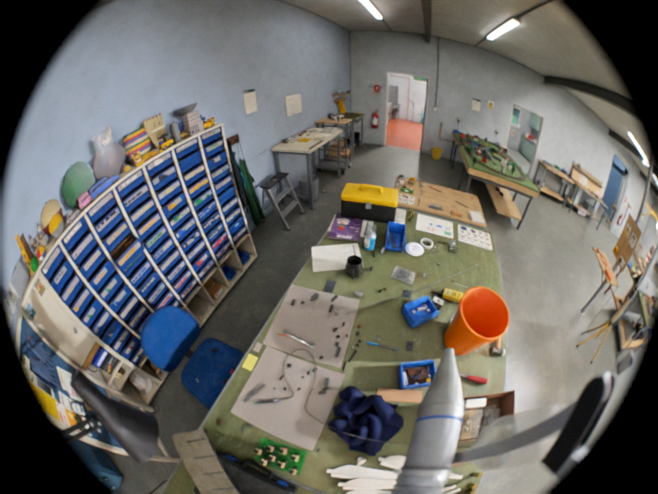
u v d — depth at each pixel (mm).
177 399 1213
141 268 1107
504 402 562
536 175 3807
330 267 1322
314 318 1068
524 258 2307
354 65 4271
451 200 1880
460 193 1988
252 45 1724
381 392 769
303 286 1222
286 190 2870
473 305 883
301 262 2452
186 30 929
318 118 3758
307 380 826
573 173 2977
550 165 3275
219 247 1966
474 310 894
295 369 866
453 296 1066
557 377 983
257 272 2351
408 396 739
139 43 615
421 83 7251
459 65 3261
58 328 375
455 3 1105
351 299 1148
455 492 294
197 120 1259
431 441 248
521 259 2299
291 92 2763
